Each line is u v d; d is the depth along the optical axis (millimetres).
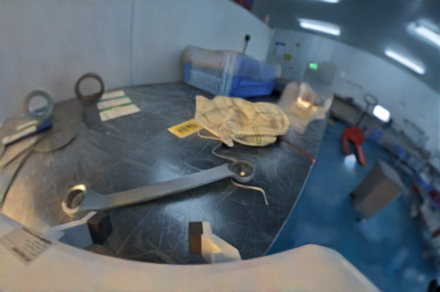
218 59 473
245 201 187
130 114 332
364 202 971
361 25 1762
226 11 638
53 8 173
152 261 105
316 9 2158
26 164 129
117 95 428
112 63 431
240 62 460
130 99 414
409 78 2032
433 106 1559
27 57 186
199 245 76
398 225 827
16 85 189
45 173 136
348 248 732
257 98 657
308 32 3948
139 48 475
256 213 173
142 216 142
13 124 185
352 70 3447
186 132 303
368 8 1131
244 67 497
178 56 623
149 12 411
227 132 311
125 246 109
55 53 257
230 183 210
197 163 234
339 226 917
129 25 393
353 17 1672
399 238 686
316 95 4704
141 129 286
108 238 109
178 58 629
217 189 197
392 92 2633
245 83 554
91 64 374
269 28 973
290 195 205
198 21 577
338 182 1422
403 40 1146
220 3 584
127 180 177
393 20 935
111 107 347
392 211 1018
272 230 153
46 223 88
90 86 410
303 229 905
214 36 693
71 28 255
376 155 2423
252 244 137
